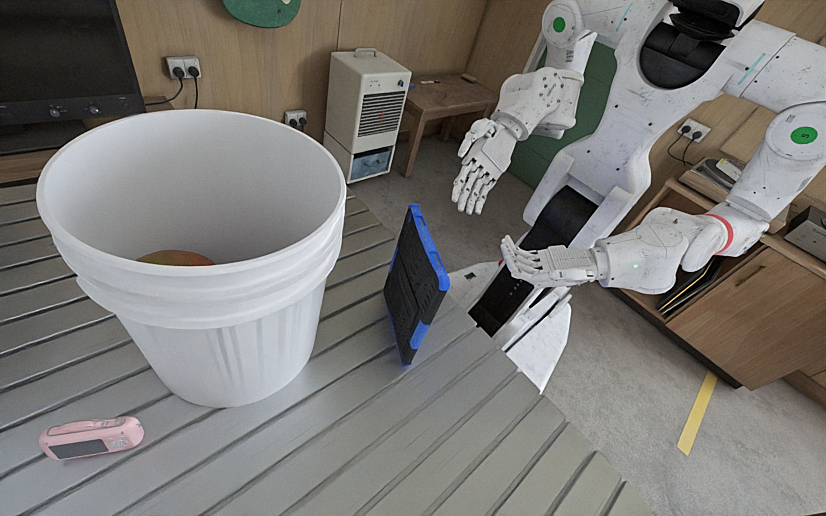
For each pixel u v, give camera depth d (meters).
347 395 0.625
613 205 0.802
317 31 1.825
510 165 2.877
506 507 0.563
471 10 2.422
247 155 0.557
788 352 1.585
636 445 1.488
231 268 0.328
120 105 1.254
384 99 1.935
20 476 0.455
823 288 1.435
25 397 0.513
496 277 1.088
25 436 0.484
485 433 0.637
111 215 0.465
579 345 1.795
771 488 1.499
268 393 0.584
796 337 1.548
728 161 1.643
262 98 1.864
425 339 0.743
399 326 0.693
